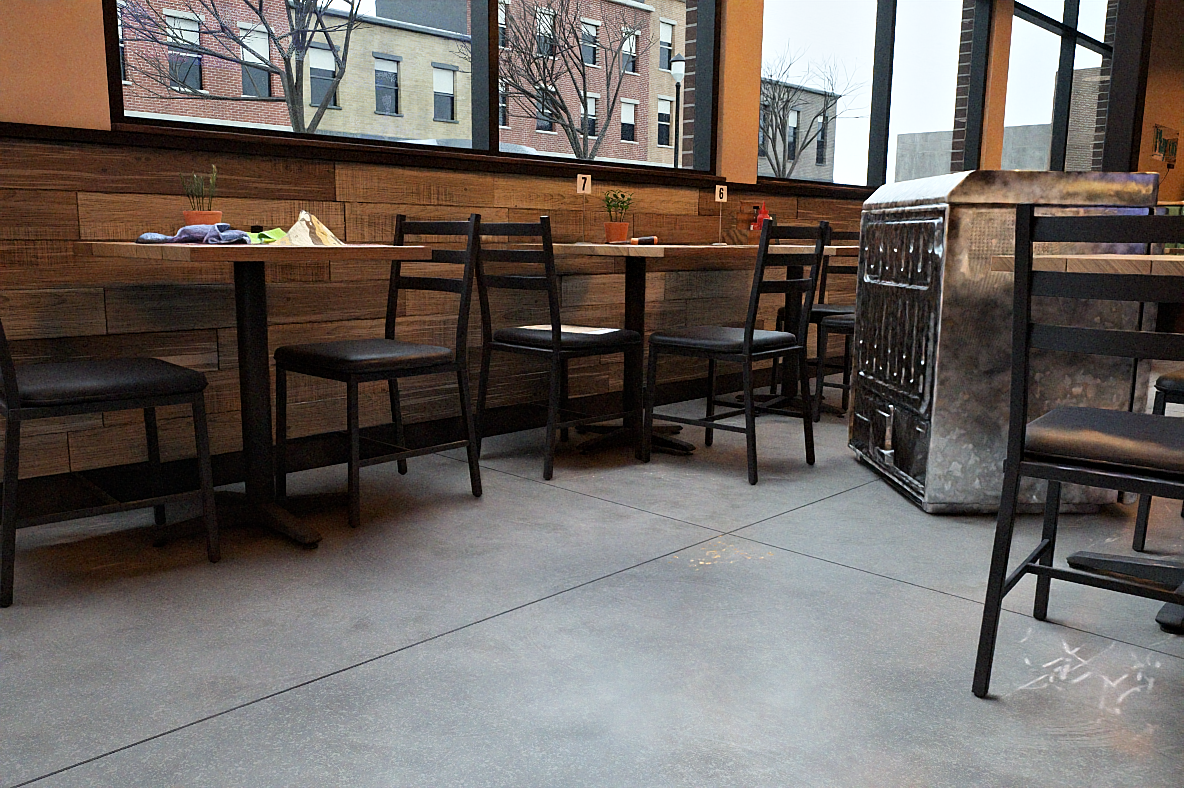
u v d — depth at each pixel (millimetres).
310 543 2387
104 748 1451
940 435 2686
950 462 2700
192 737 1486
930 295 2713
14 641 1825
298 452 3144
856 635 1899
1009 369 2661
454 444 2786
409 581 2166
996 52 6662
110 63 2627
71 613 1962
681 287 4471
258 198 2948
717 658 1788
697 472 3205
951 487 2713
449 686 1664
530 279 3032
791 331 4326
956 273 2610
